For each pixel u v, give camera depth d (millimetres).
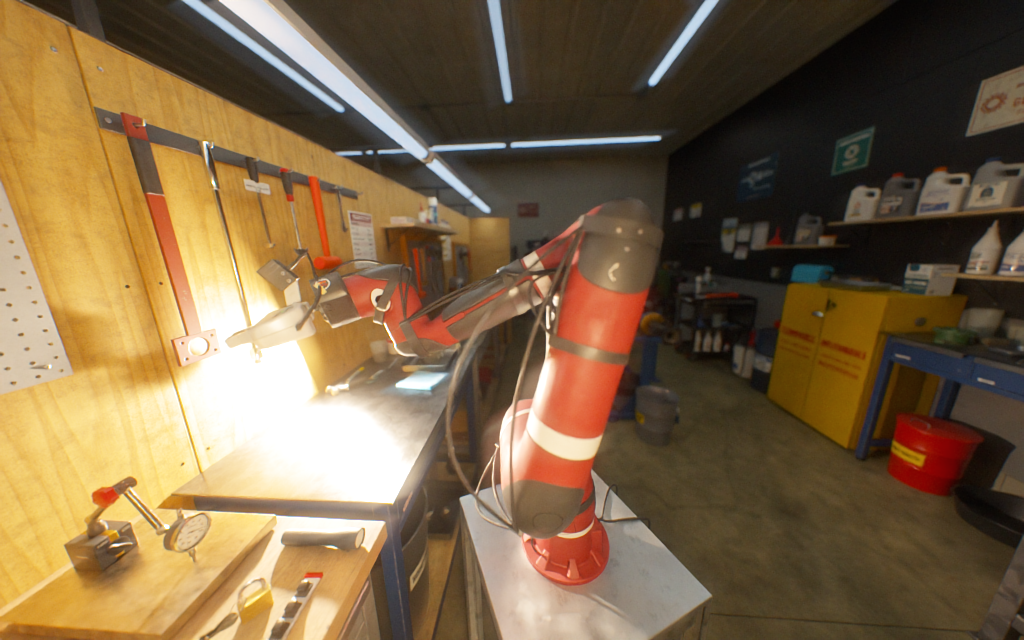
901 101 2160
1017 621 1014
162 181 706
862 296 2003
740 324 3780
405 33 2440
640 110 3874
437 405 1098
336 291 521
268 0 650
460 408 2482
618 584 622
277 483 742
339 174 1358
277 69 2857
